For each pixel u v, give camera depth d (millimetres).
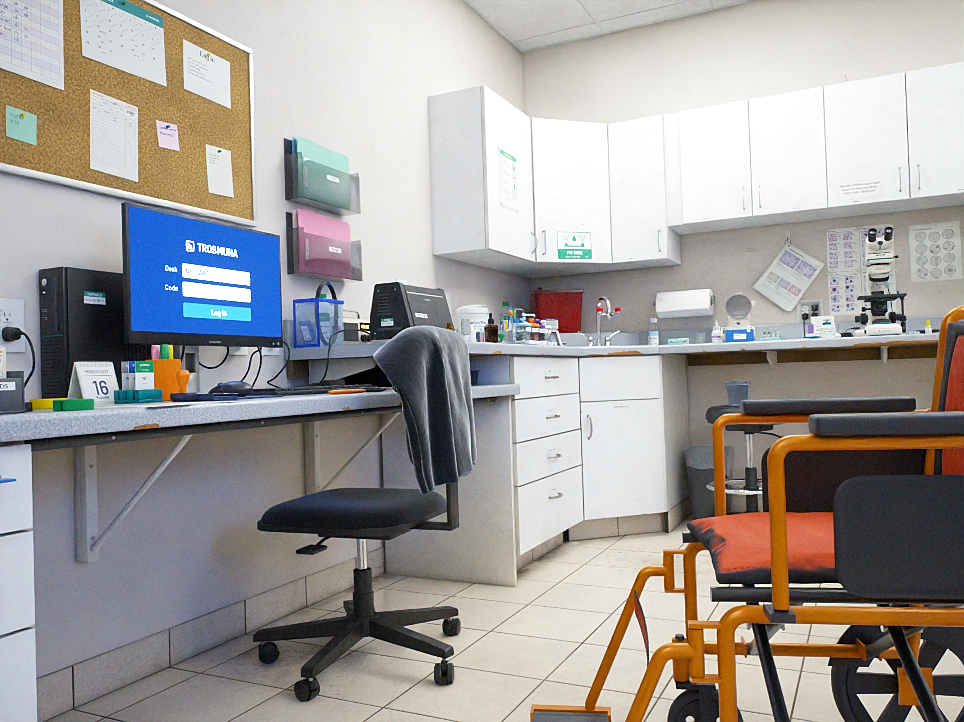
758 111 3837
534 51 4710
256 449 2576
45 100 1939
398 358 1948
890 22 3874
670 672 2067
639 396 3721
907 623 1094
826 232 3999
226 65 2499
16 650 1219
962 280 3738
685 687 1574
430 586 2985
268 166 2677
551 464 3273
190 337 2062
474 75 4141
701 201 3957
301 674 1946
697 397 4284
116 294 2007
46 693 1890
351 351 2586
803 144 3747
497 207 3636
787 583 1083
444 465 2007
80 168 2019
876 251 3483
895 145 3576
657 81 4383
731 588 1163
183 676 2148
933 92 3509
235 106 2529
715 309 4243
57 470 1945
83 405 1336
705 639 2308
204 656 2299
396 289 2659
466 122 3593
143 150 2199
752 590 1157
